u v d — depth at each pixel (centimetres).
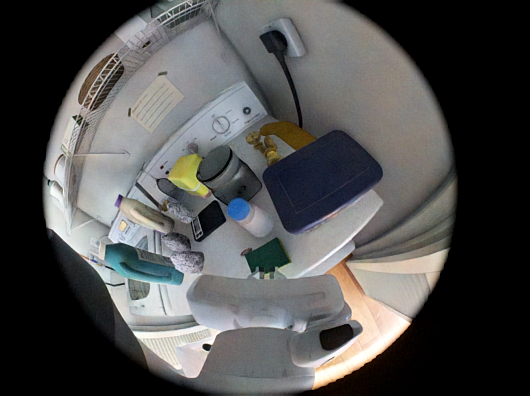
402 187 19.4
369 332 28.1
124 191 65.7
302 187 19.2
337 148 19.0
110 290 38.5
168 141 49.0
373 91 14.0
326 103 31.4
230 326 9.6
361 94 17.7
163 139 60.7
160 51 28.2
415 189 14.5
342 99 24.5
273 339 5.1
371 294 41.6
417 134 8.9
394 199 24.3
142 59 26.2
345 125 30.7
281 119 71.8
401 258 13.7
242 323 10.3
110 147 44.9
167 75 39.5
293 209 18.4
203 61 42.0
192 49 34.9
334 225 23.0
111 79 17.0
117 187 61.0
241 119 52.1
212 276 16.7
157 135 57.6
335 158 18.5
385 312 31.4
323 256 21.3
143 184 54.0
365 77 13.2
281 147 39.9
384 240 30.3
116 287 45.9
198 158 38.8
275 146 40.9
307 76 28.6
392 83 8.1
